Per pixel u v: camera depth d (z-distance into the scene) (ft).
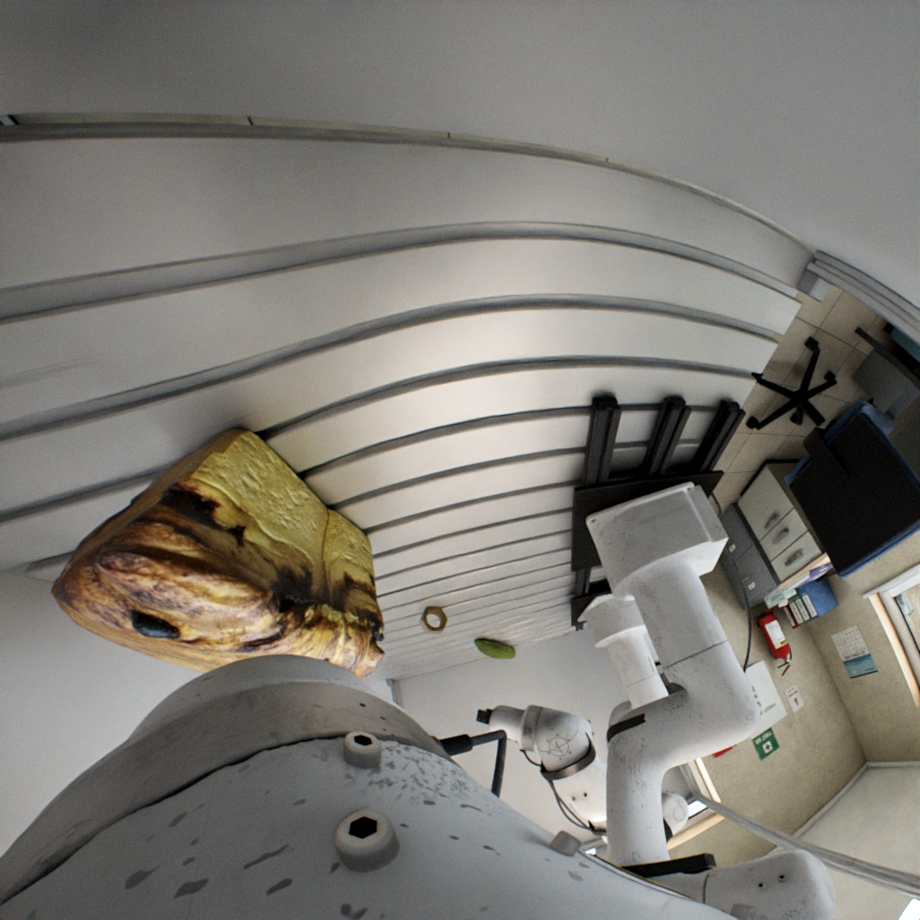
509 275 0.334
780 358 3.465
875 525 2.636
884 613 6.241
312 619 0.336
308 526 0.388
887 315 0.387
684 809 1.393
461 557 1.021
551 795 1.978
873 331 3.246
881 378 3.694
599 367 0.619
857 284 0.412
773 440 5.342
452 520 0.829
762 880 0.412
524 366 0.543
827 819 5.258
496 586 1.341
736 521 7.135
